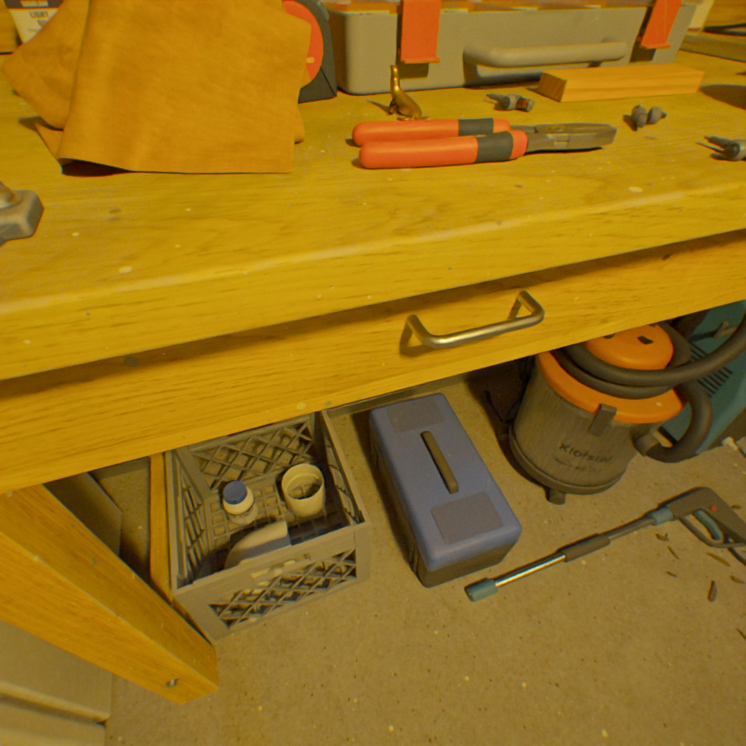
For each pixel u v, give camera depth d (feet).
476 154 0.908
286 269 0.656
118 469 3.621
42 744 1.877
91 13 0.748
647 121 1.165
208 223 0.720
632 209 0.828
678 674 2.728
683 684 2.691
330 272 0.687
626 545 3.315
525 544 3.307
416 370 1.235
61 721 2.018
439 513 2.845
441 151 0.888
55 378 0.855
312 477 3.521
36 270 0.610
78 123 0.770
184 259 0.637
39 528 1.225
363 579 3.024
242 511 3.173
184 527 2.641
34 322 0.578
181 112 0.870
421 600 3.011
